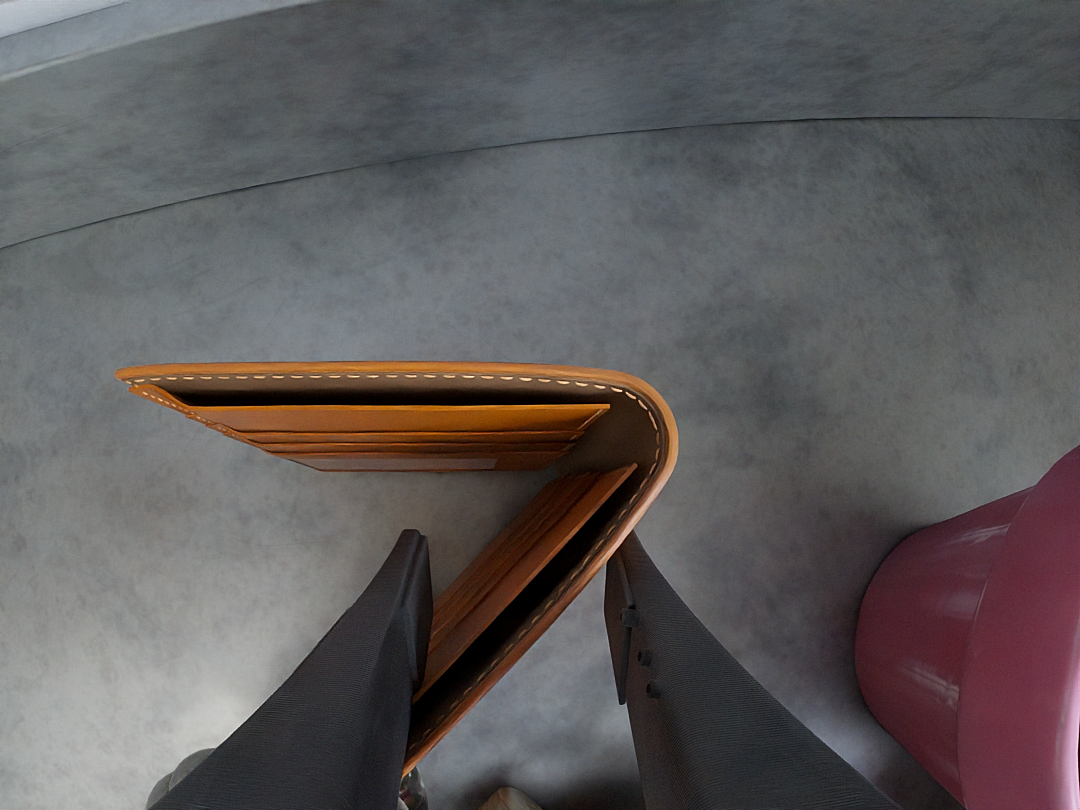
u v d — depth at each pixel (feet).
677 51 0.672
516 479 0.735
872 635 0.681
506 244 0.785
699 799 0.200
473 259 0.777
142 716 0.638
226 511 0.694
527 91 0.701
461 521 0.720
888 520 0.771
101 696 0.636
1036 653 0.370
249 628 0.673
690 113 0.807
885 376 0.807
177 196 0.736
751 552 0.746
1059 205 0.905
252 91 0.593
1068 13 0.644
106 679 0.641
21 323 0.703
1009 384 0.828
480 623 0.349
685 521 0.745
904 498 0.779
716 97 0.777
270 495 0.703
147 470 0.692
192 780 0.193
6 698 0.618
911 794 0.707
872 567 0.758
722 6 0.605
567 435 0.457
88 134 0.573
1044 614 0.377
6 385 0.688
